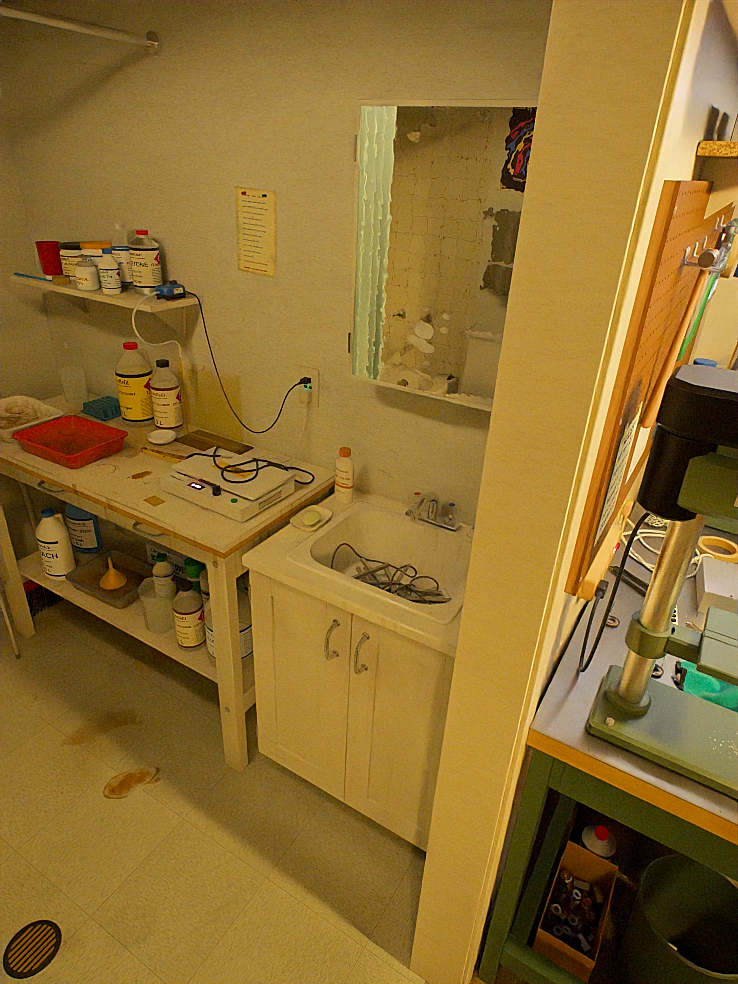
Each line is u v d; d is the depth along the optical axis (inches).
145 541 101.08
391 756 61.06
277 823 69.76
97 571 89.33
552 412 30.21
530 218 27.36
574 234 26.69
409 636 51.85
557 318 28.39
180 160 68.19
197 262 72.52
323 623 58.70
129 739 78.70
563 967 56.37
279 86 58.89
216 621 65.31
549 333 28.84
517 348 29.90
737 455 31.44
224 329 74.35
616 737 39.56
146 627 79.94
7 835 67.18
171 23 62.32
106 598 81.42
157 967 57.05
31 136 78.82
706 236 44.75
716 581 53.10
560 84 24.88
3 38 74.88
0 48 75.77
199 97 63.89
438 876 49.84
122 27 65.51
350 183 58.90
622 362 31.58
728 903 55.22
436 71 51.25
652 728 39.99
